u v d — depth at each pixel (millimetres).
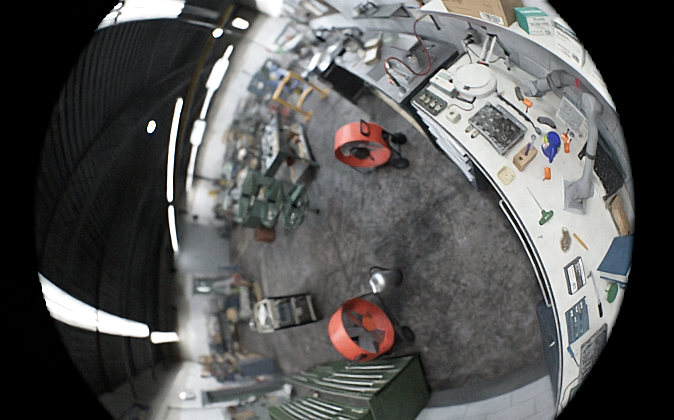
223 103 7178
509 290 936
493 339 897
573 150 239
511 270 966
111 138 1154
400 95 1077
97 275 1008
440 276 1471
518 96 441
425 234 1675
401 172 2000
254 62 6031
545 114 341
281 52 6034
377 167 2240
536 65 225
